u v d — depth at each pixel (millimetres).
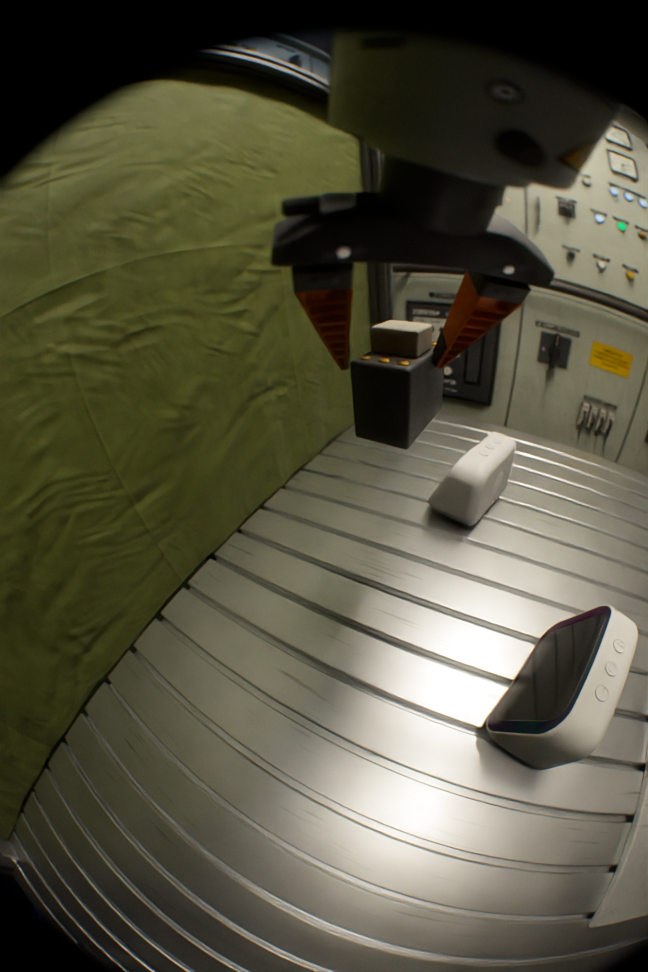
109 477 257
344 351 180
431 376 211
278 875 149
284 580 393
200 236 219
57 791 150
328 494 516
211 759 231
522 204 473
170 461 326
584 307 616
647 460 790
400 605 358
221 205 210
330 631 338
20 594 173
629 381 677
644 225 289
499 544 416
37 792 132
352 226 80
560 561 385
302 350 468
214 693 284
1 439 128
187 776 216
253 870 150
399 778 222
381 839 179
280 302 383
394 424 208
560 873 117
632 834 112
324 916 118
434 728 254
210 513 409
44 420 168
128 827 154
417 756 236
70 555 227
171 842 156
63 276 117
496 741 217
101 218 108
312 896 135
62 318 141
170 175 129
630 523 434
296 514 485
